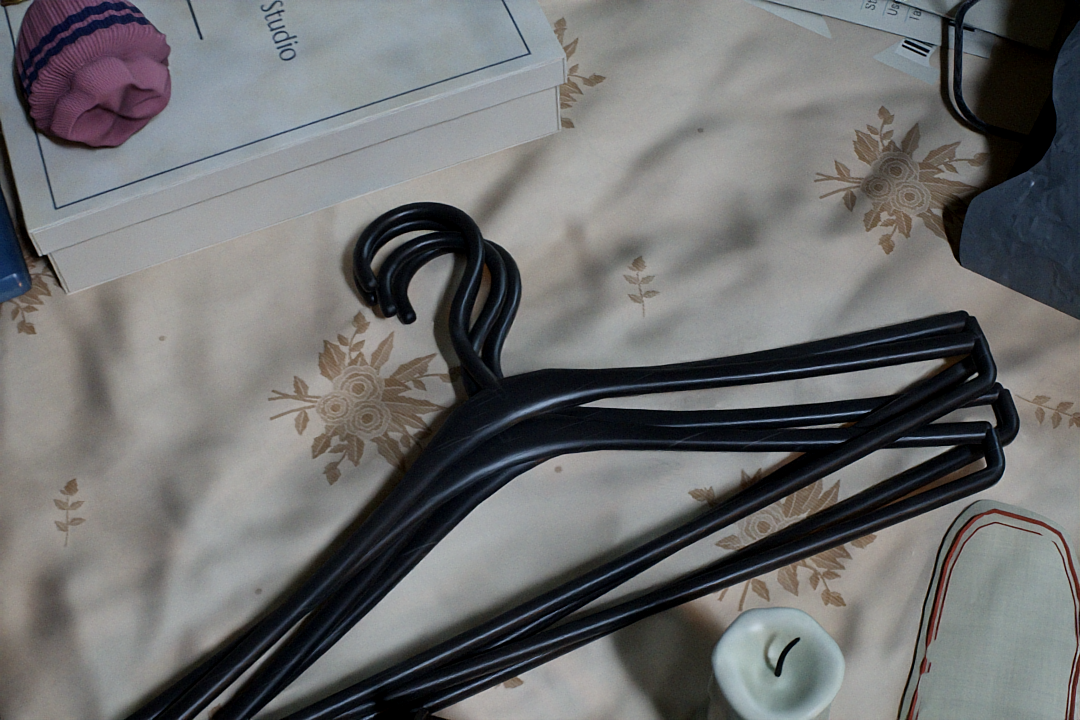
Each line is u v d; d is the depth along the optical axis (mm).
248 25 827
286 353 798
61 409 789
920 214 818
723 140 847
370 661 717
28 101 765
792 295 798
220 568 743
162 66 777
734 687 586
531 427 745
